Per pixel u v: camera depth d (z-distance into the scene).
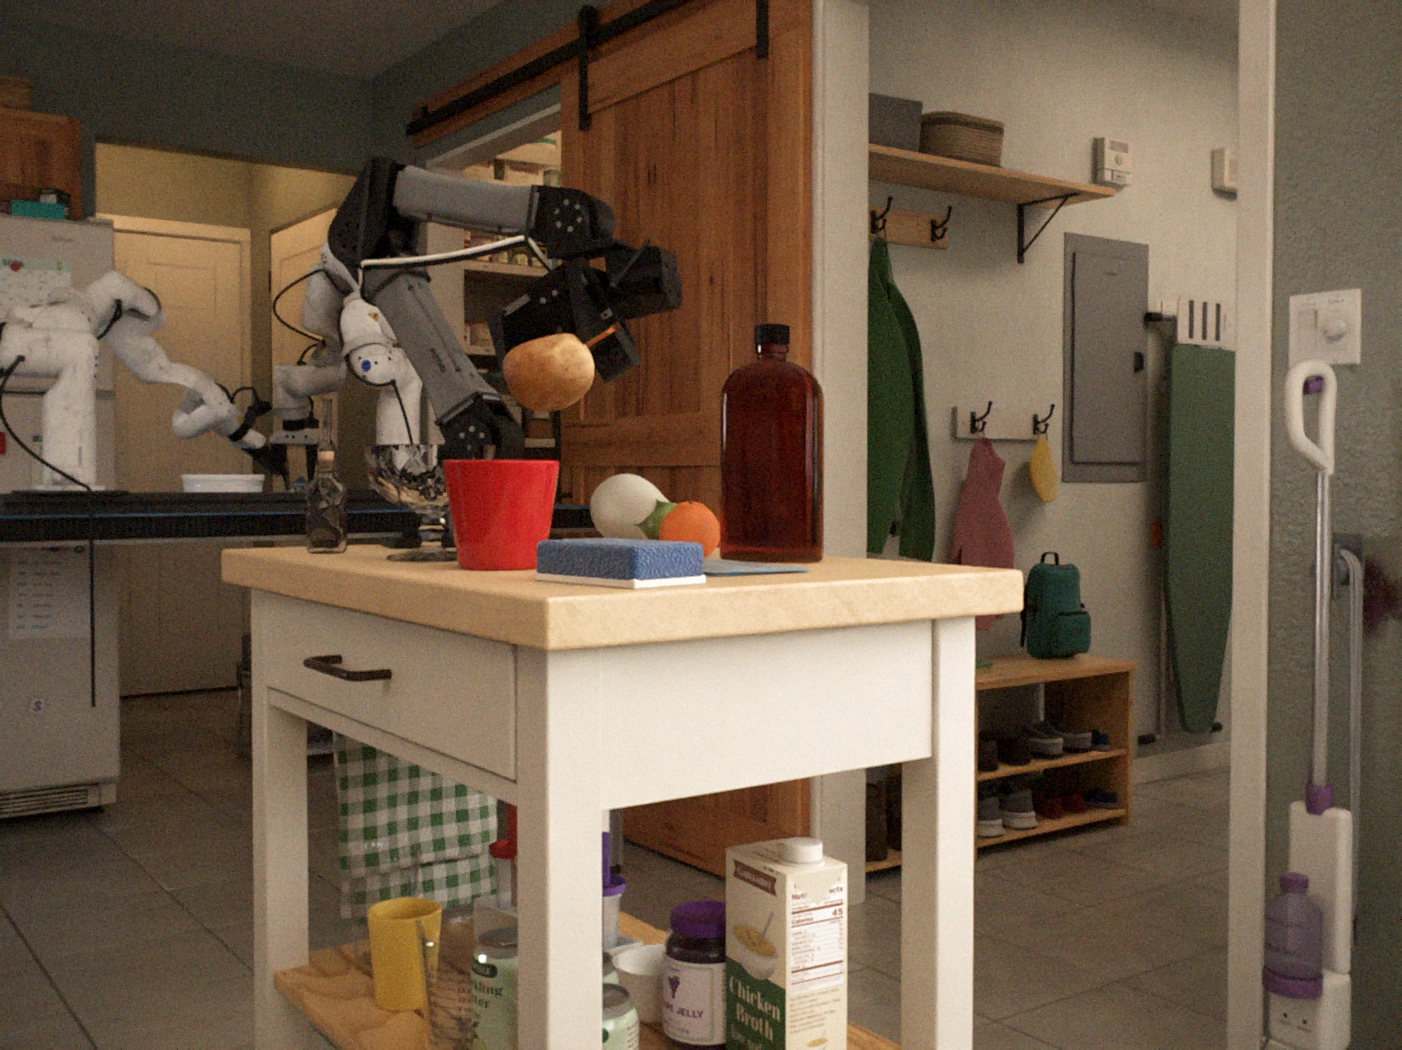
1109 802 3.867
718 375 3.320
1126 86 4.279
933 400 3.831
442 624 1.010
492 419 1.476
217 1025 2.462
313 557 1.311
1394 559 2.030
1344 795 2.099
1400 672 2.026
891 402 3.573
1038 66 4.045
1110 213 4.250
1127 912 3.102
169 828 3.831
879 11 3.680
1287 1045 2.003
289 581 1.279
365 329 3.004
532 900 0.947
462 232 4.817
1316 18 2.115
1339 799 2.105
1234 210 4.619
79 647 3.872
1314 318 2.116
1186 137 4.459
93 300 2.926
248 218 6.312
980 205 3.919
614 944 1.405
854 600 1.037
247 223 6.310
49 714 3.831
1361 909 2.080
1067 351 4.143
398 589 1.075
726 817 3.303
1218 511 4.453
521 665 0.954
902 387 3.587
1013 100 3.987
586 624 0.902
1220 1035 2.421
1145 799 4.187
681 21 3.464
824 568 1.163
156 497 2.740
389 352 3.014
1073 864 3.484
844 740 1.089
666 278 1.423
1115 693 3.888
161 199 6.090
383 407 3.077
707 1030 1.204
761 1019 1.148
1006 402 4.001
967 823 1.163
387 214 1.505
